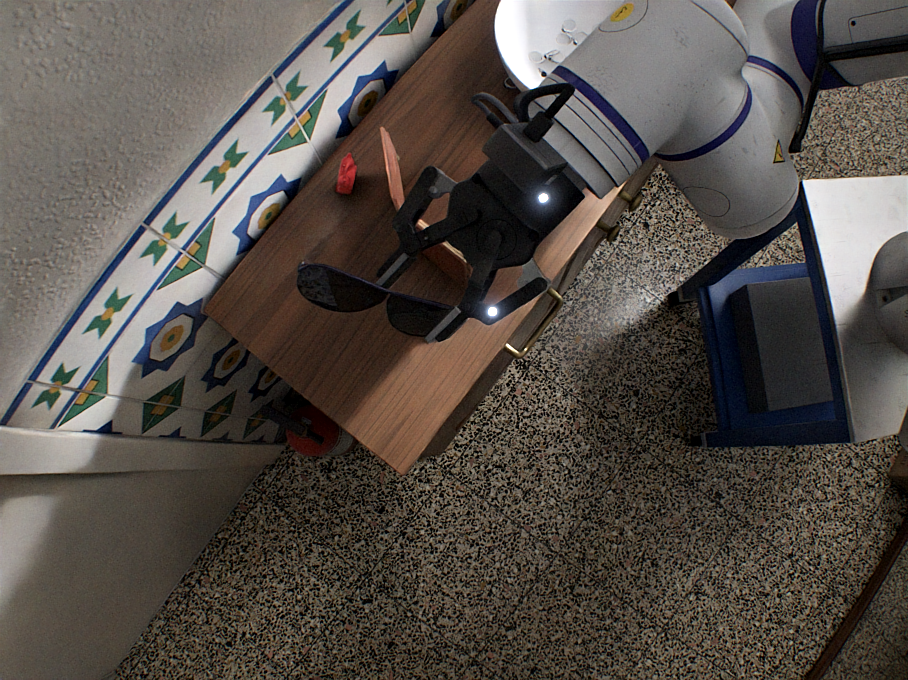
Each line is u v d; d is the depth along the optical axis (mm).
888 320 795
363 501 1490
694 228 1605
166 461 946
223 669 1411
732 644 1406
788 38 474
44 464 639
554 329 1561
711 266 1271
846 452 1488
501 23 741
